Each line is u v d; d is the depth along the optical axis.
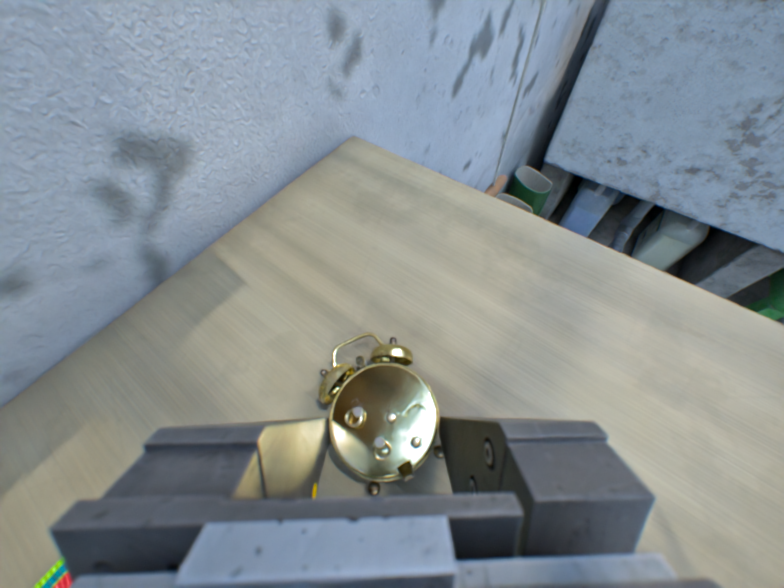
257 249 0.236
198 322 0.207
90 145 0.164
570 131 0.871
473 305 0.204
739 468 0.153
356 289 0.215
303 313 0.207
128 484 0.059
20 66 0.133
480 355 0.187
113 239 0.194
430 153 0.477
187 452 0.067
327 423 0.148
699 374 0.176
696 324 0.191
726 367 0.177
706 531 0.141
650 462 0.155
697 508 0.145
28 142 0.146
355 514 0.051
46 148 0.152
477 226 0.239
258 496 0.069
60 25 0.136
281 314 0.207
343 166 0.282
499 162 0.619
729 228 0.808
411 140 0.415
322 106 0.271
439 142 0.483
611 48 0.694
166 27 0.164
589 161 0.899
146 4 0.154
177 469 0.062
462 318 0.200
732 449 0.157
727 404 0.168
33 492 0.160
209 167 0.219
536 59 0.644
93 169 0.170
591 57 0.727
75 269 0.186
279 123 0.246
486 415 0.170
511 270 0.217
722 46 0.596
